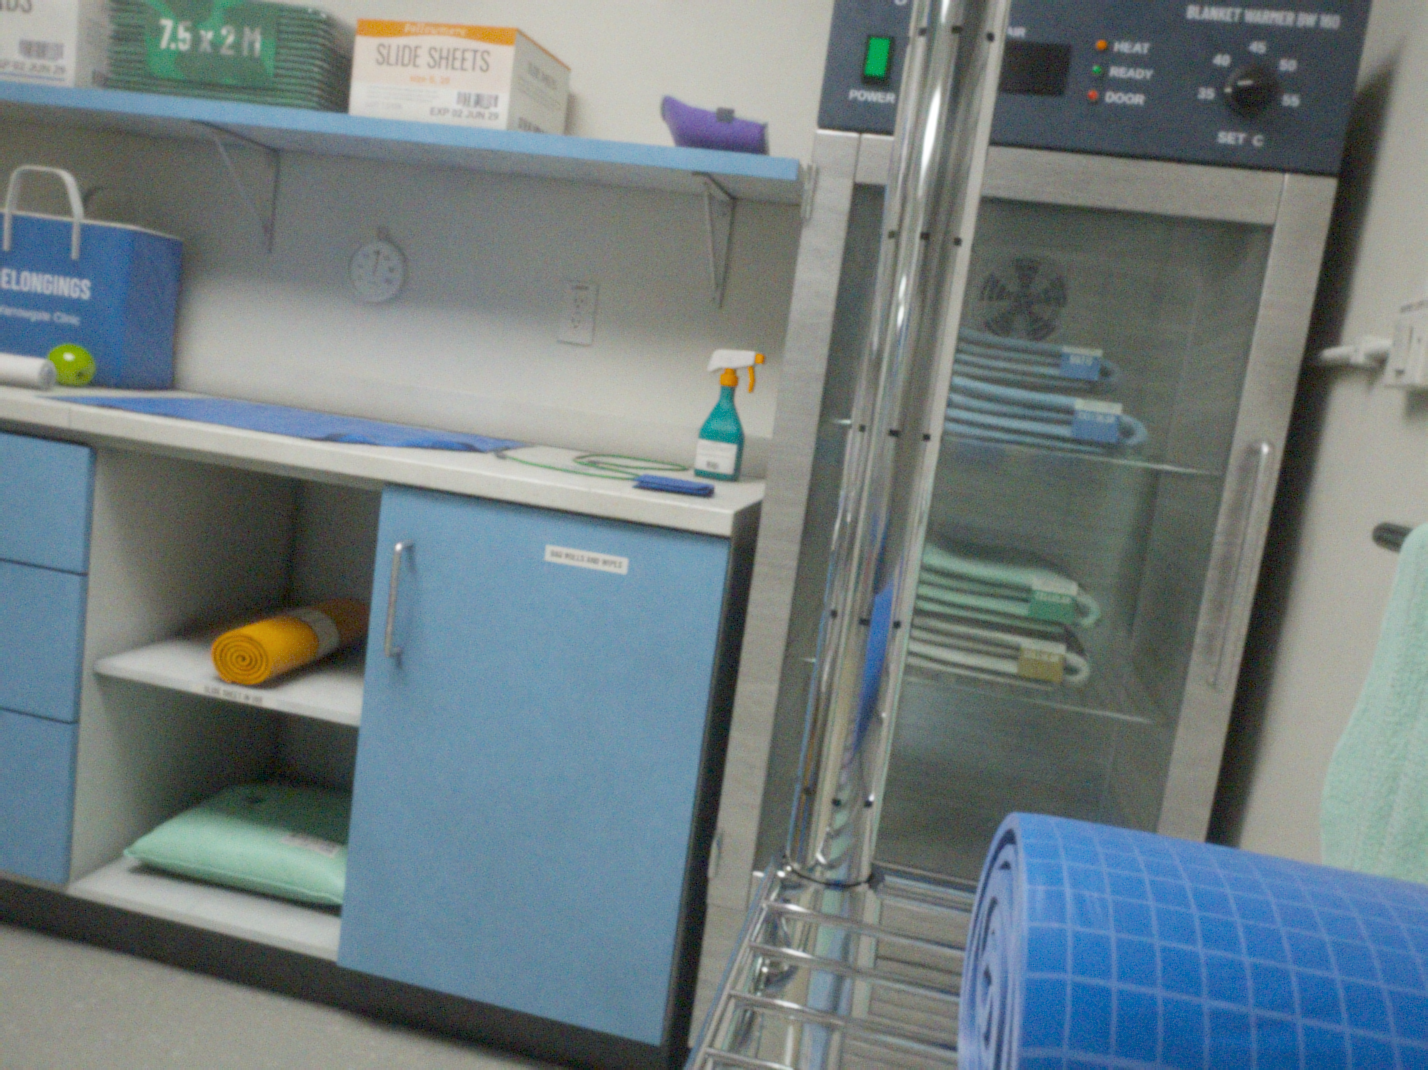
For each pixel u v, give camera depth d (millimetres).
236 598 2185
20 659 1813
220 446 1691
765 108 2088
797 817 323
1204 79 1396
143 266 2165
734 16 2083
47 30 2072
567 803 1649
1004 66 1437
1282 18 1371
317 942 1788
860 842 318
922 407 300
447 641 1661
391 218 2256
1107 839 193
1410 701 811
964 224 297
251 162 2304
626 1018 1664
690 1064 229
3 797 1847
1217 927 172
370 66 1964
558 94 2074
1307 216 1388
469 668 1658
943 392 304
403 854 1711
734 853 1620
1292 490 1535
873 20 1467
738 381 1979
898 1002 1619
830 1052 327
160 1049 1681
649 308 2170
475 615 1648
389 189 2251
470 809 1681
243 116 1971
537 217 2196
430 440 1828
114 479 1811
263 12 1971
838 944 315
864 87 1477
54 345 2160
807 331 1524
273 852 1890
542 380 2227
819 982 316
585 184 2170
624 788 1628
